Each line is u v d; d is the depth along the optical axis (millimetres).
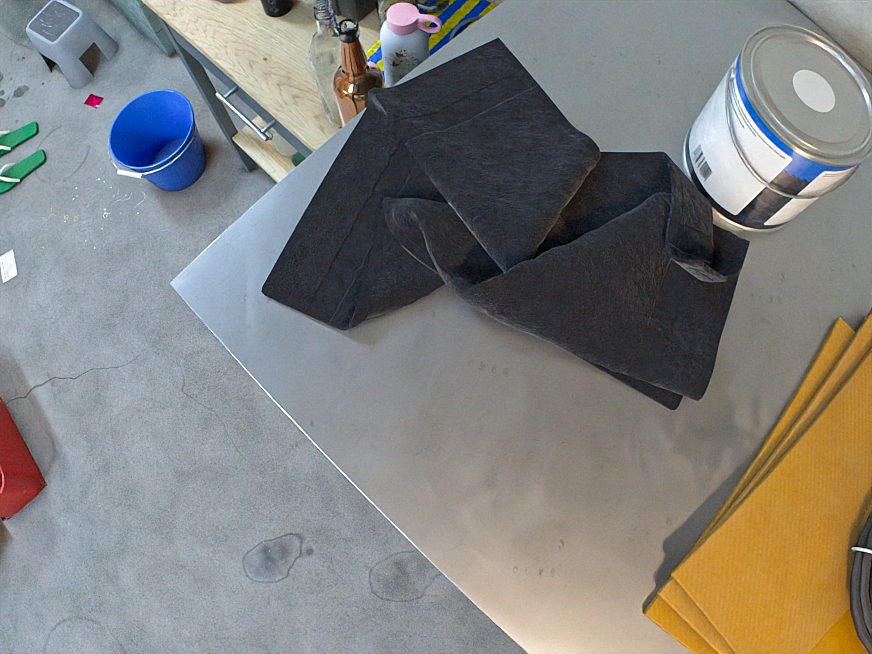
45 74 2118
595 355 550
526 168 596
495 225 562
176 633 1657
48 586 1681
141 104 1815
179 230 1945
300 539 1726
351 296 577
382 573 1704
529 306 541
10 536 1715
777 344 567
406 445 549
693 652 495
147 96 1799
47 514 1734
